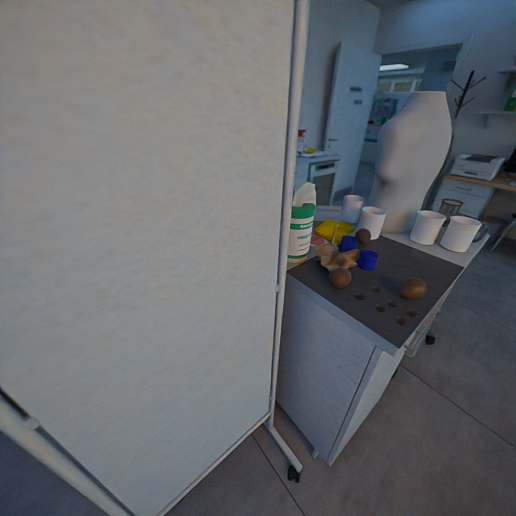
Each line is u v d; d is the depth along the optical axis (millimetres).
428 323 1332
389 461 1039
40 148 231
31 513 883
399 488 965
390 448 1080
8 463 1004
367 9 2920
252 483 968
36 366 313
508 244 2835
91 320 335
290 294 769
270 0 311
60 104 228
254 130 377
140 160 291
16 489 937
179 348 473
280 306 650
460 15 2553
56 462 387
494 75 2503
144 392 461
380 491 956
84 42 221
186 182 340
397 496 945
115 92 250
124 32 236
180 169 327
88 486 460
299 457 1044
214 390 624
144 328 399
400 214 956
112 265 322
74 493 931
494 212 2848
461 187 2647
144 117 276
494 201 2817
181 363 496
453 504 929
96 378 379
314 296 679
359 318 584
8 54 197
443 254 864
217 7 277
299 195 728
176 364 487
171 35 260
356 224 1077
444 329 1687
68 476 415
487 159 2598
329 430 854
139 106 268
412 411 1216
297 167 2472
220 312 508
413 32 2894
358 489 960
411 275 745
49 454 373
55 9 203
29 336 293
